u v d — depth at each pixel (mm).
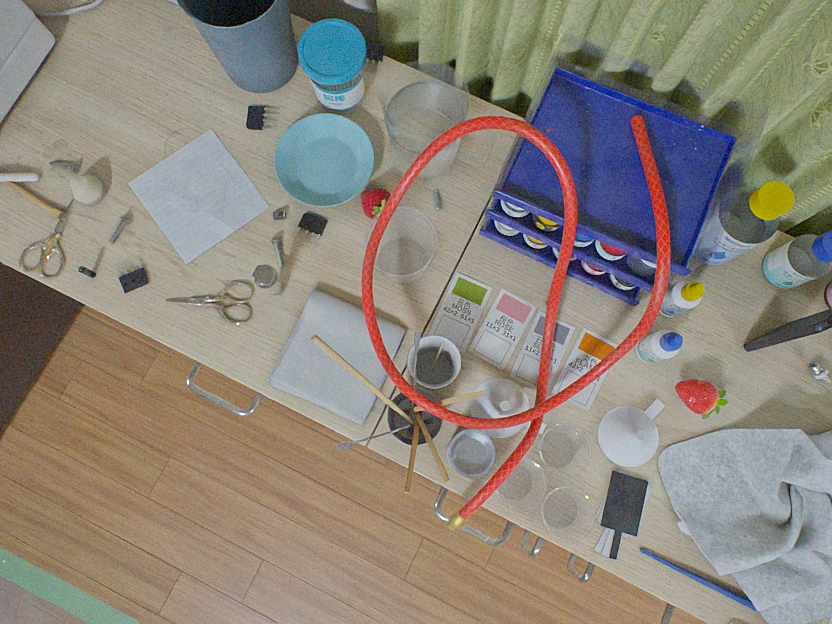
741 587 643
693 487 679
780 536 657
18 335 1320
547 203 607
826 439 673
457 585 1394
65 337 1505
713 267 730
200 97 774
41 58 766
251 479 1440
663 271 573
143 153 759
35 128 765
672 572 664
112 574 1400
